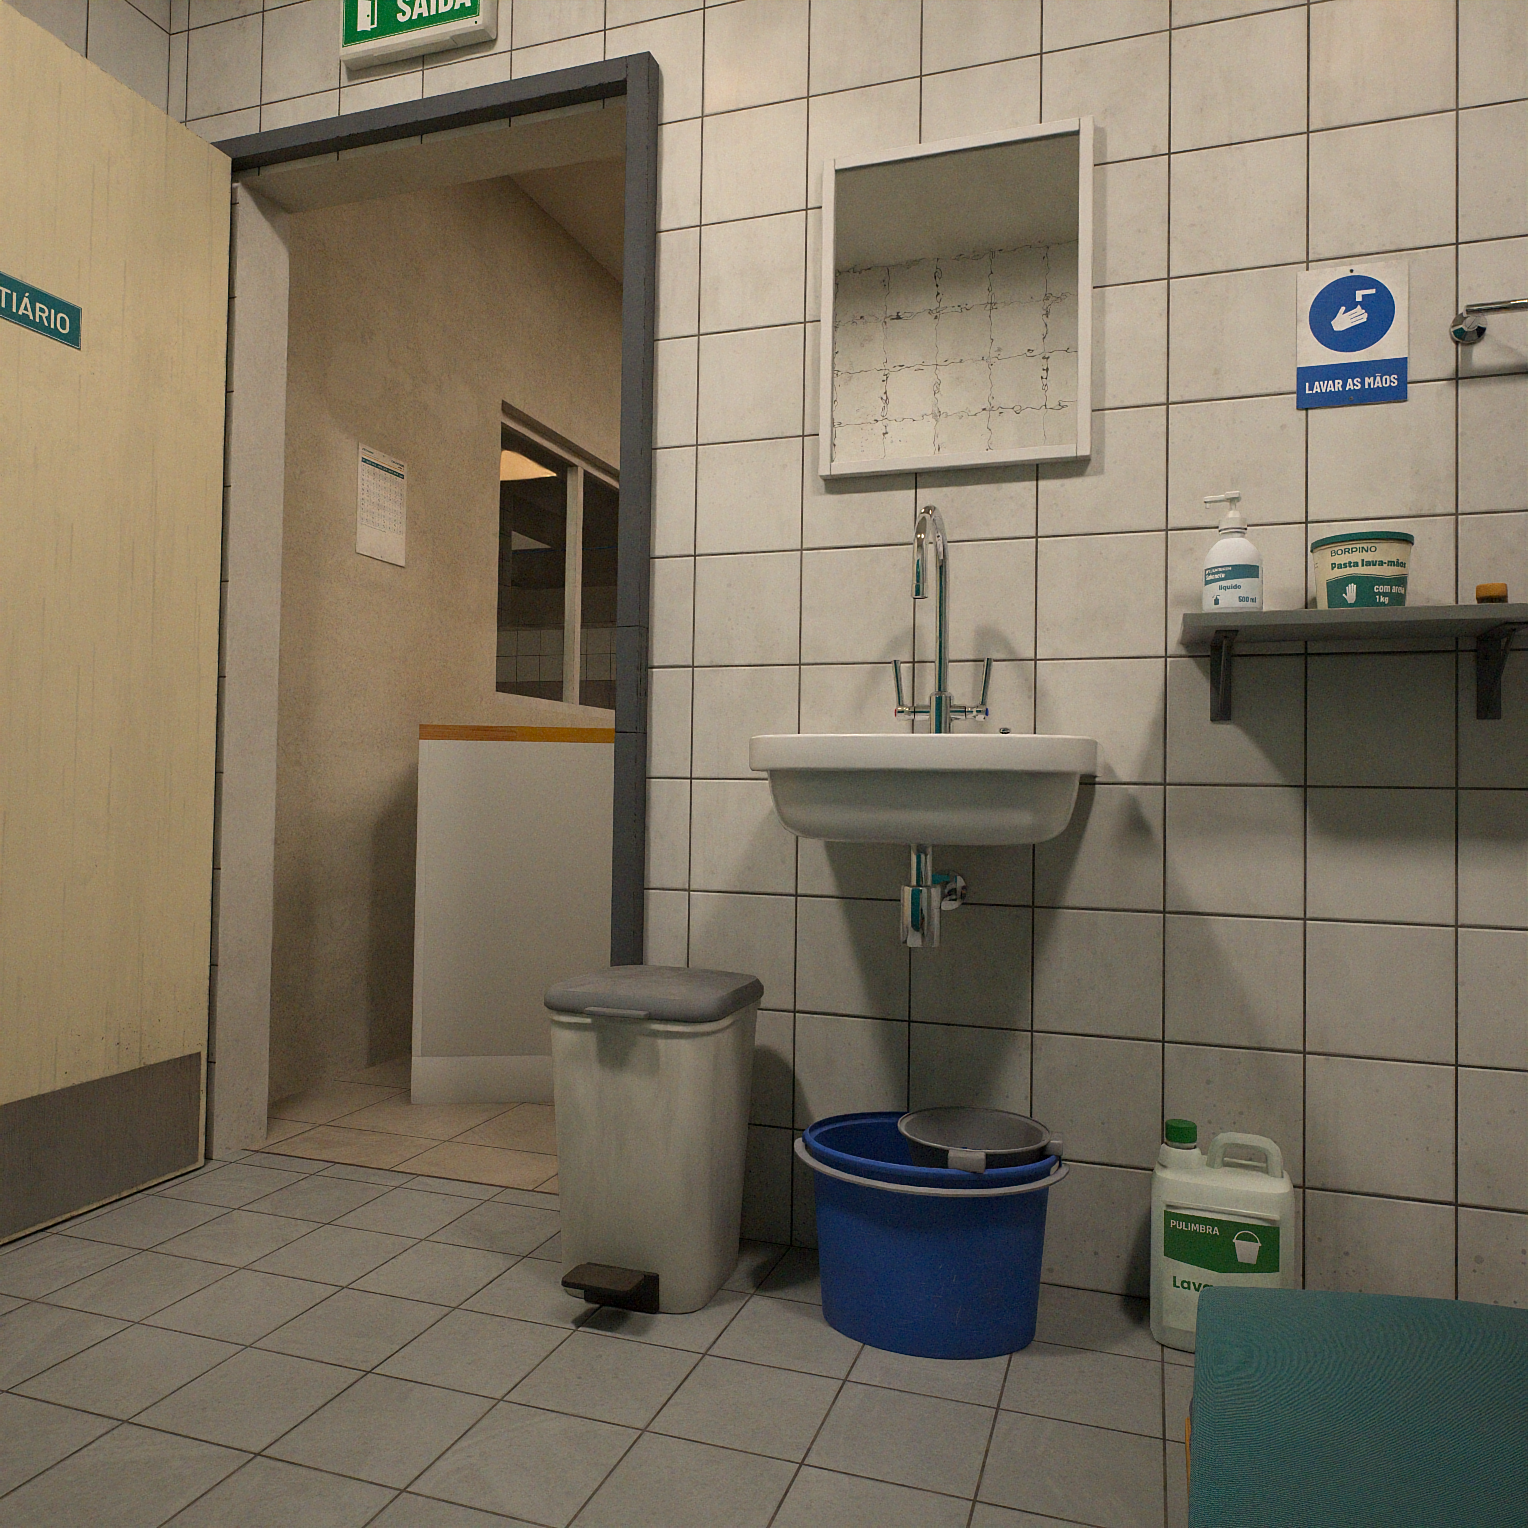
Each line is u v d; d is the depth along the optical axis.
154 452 2.177
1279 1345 0.507
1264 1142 1.623
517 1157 2.402
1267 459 1.753
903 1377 1.525
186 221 2.245
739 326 2.037
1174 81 1.812
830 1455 1.344
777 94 2.026
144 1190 2.175
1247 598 1.629
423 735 2.811
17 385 1.914
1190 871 1.771
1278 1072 1.724
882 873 1.926
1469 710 1.657
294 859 2.857
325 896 2.966
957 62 1.924
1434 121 1.693
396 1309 1.700
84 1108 2.042
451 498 3.486
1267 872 1.736
